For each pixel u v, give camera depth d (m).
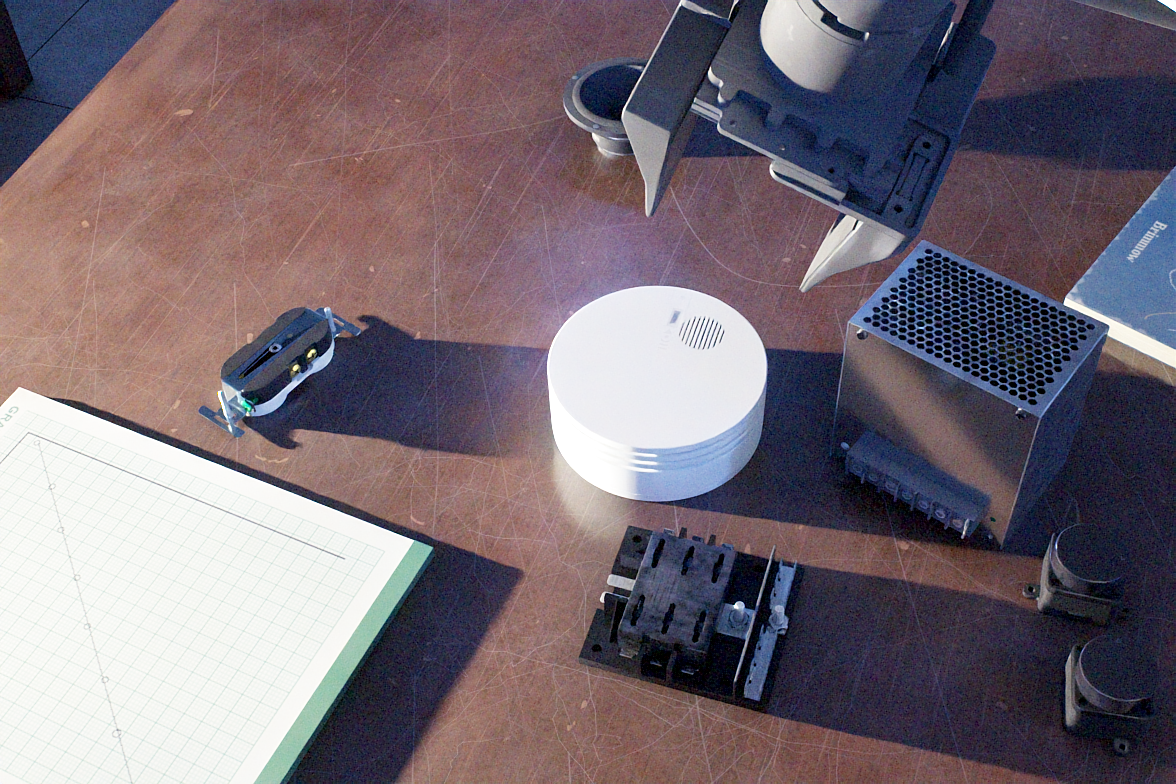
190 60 1.096
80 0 2.724
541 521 0.805
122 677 0.744
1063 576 0.735
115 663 0.749
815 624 0.755
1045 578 0.747
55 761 0.714
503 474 0.827
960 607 0.759
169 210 0.986
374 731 0.725
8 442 0.849
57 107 2.514
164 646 0.755
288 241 0.961
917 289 0.806
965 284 0.759
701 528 0.798
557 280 0.928
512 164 1.003
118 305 0.928
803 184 0.561
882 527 0.794
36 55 2.615
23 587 0.782
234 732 0.721
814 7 0.503
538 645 0.754
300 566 0.784
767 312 0.902
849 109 0.551
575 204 0.974
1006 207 0.956
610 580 0.769
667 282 0.923
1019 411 0.705
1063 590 0.736
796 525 0.797
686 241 0.947
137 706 0.732
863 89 0.536
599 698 0.732
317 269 0.943
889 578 0.772
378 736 0.723
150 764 0.711
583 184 0.987
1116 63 1.051
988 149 0.995
